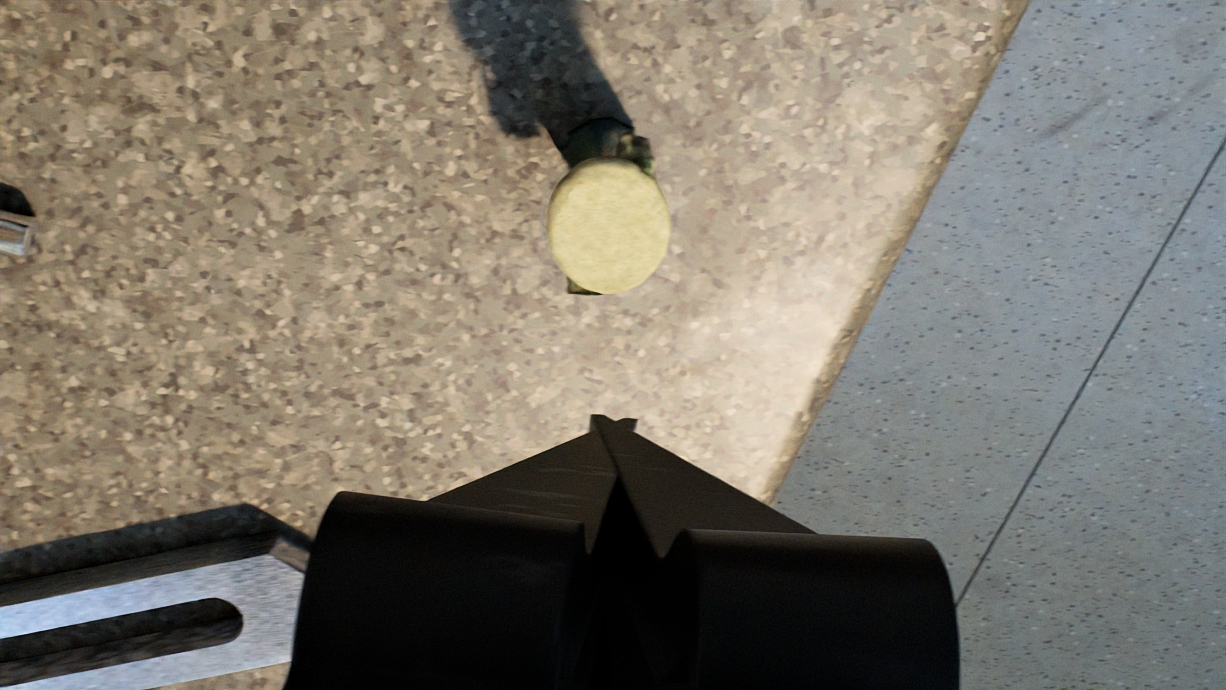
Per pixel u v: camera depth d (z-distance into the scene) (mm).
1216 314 1335
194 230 321
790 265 326
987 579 1431
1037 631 1453
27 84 308
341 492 133
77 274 324
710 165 317
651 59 309
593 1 304
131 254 322
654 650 145
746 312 330
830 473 1386
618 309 329
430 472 343
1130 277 1320
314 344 331
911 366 1348
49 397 334
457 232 322
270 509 345
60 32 305
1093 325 1337
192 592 342
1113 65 1251
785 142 316
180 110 311
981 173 1283
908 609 127
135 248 322
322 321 329
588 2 304
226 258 323
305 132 313
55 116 311
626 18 306
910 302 1325
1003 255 1311
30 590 346
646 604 151
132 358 331
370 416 337
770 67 310
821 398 340
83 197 317
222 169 316
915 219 326
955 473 1388
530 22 306
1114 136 1273
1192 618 1451
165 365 332
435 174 317
